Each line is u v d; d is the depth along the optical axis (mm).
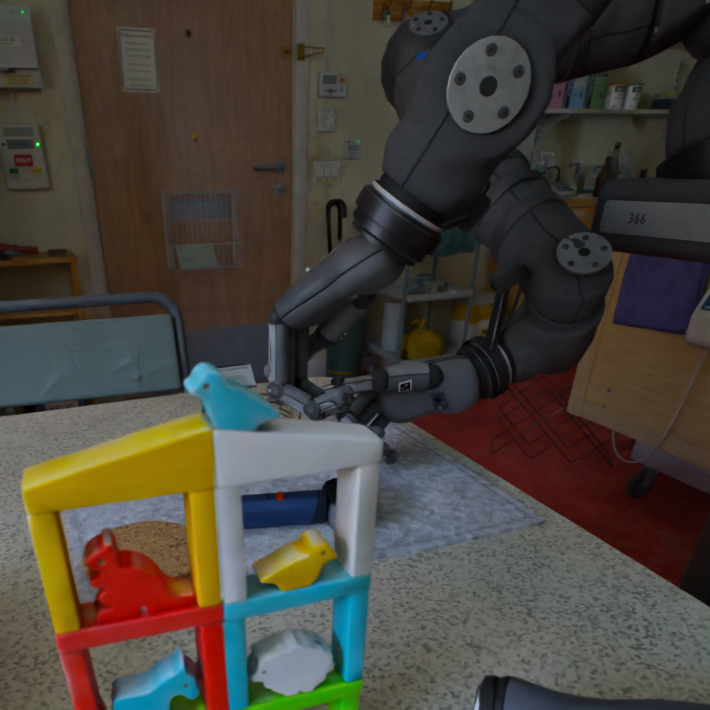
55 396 1182
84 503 224
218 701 291
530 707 285
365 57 2763
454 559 500
